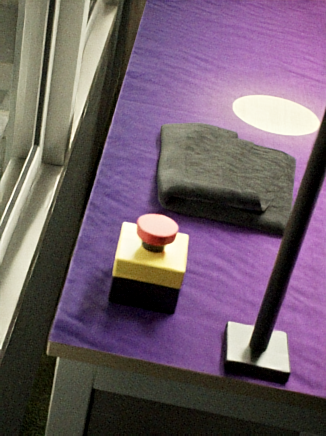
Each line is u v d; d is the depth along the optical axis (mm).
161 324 853
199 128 1158
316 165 711
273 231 1018
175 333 845
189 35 1526
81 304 859
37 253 1460
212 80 1379
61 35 1508
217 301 899
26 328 1528
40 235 1452
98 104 2418
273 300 789
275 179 1101
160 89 1320
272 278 780
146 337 833
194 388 830
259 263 970
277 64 1476
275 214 1033
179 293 854
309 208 733
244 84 1385
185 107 1281
